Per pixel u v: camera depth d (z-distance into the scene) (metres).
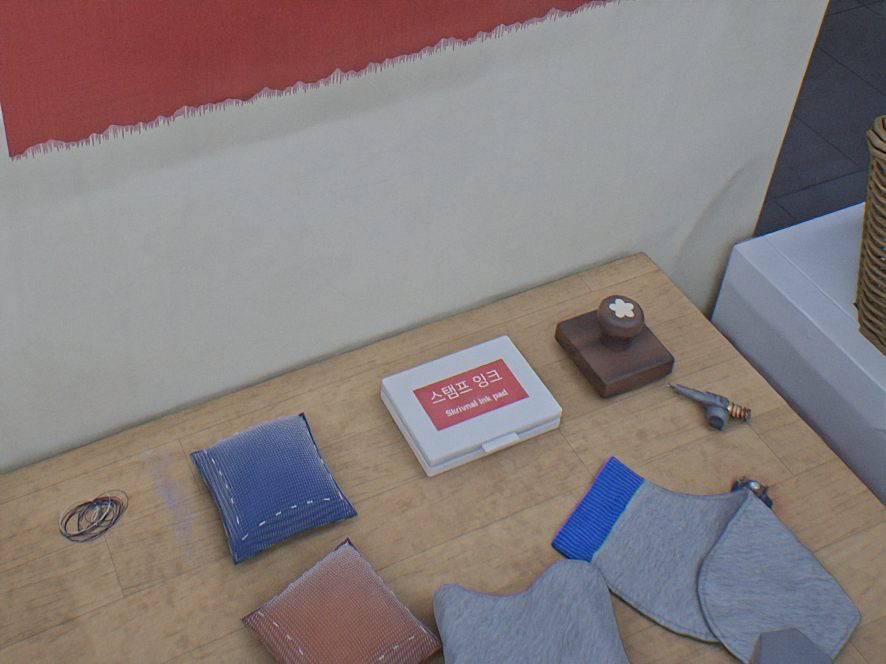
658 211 0.898
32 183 0.642
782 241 0.949
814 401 0.903
